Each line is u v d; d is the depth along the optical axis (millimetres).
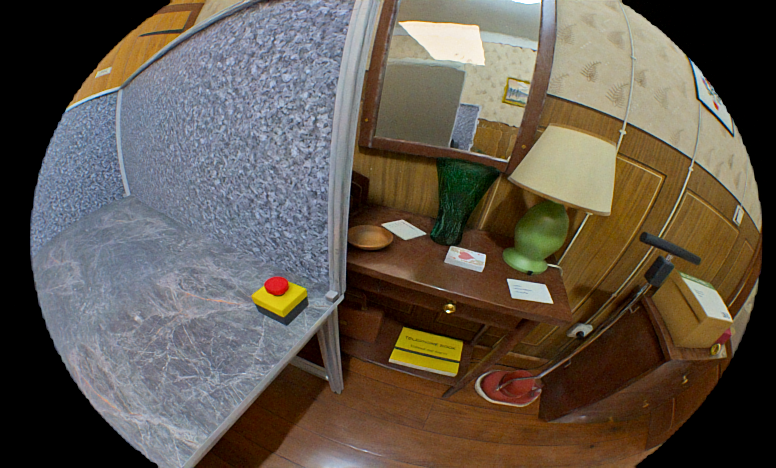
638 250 586
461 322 1023
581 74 402
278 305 360
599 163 350
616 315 487
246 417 648
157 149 484
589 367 677
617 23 212
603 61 345
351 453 599
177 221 629
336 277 432
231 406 222
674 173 416
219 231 541
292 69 263
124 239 487
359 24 189
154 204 662
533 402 847
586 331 793
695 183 384
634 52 265
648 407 449
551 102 485
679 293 418
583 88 425
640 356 449
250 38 241
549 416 689
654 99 332
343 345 912
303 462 518
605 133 469
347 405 812
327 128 303
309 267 476
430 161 697
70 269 289
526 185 440
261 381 277
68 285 244
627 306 459
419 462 581
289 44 239
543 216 491
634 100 371
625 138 448
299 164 350
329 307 438
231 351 308
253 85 294
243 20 216
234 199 451
